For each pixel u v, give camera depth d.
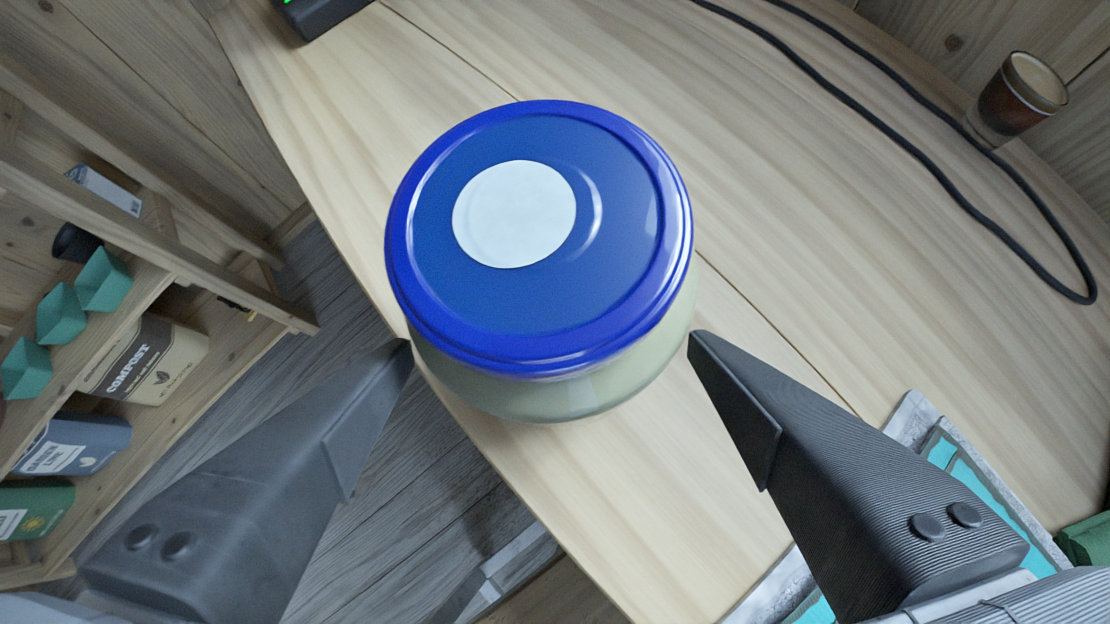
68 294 0.607
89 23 0.509
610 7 0.285
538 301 0.079
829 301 0.197
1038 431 0.159
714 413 0.185
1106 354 0.165
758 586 0.154
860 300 0.196
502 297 0.080
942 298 0.191
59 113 0.495
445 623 0.540
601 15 0.282
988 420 0.166
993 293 0.188
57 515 0.844
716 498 0.172
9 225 0.593
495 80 0.265
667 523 0.171
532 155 0.091
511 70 0.267
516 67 0.267
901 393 0.178
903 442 0.165
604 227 0.083
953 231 0.203
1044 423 0.160
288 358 1.128
